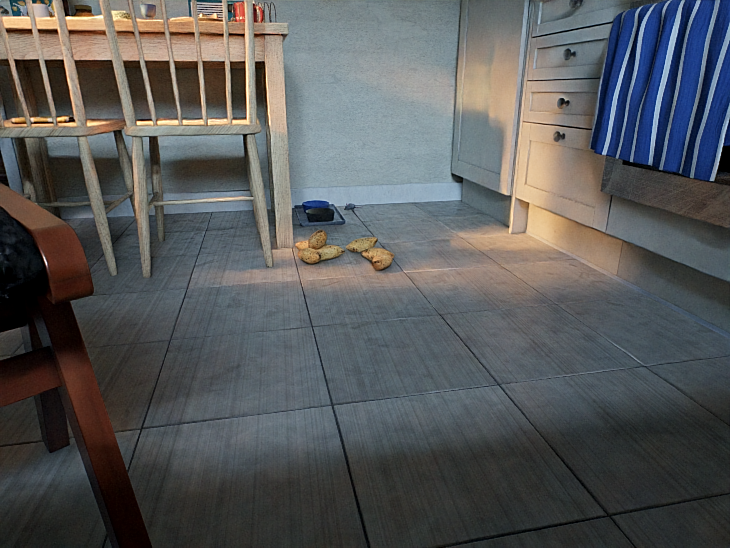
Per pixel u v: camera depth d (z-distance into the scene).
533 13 1.757
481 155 2.218
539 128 1.773
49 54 1.517
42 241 0.389
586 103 1.525
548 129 1.719
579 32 1.521
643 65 1.147
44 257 0.385
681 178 1.143
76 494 0.724
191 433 0.852
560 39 1.616
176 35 1.569
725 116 0.956
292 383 0.997
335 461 0.787
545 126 1.735
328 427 0.866
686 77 1.033
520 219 2.018
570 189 1.635
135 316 1.296
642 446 0.818
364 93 2.391
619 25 1.213
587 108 1.522
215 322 1.260
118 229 2.111
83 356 0.551
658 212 1.270
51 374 0.545
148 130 1.431
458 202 2.607
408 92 2.432
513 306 1.349
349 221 2.230
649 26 1.116
